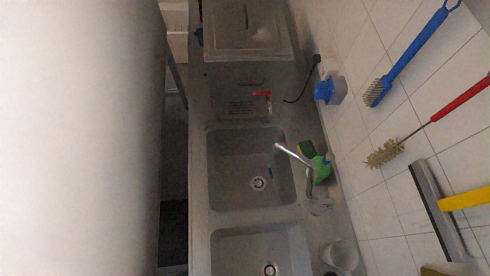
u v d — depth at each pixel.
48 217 0.391
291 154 0.579
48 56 0.423
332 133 0.797
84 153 0.502
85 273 0.471
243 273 0.931
